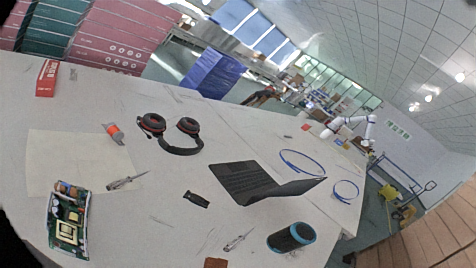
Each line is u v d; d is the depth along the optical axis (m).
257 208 0.495
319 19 5.258
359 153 2.923
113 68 0.729
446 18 1.669
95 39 0.518
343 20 4.319
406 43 3.327
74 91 0.325
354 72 9.424
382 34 3.719
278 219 0.495
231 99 3.686
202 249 0.259
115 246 0.138
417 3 1.847
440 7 1.548
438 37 2.268
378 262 0.835
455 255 0.396
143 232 0.212
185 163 0.485
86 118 0.316
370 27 3.772
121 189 0.262
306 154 1.250
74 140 0.242
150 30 0.728
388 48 4.218
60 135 0.210
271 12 7.354
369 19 3.419
